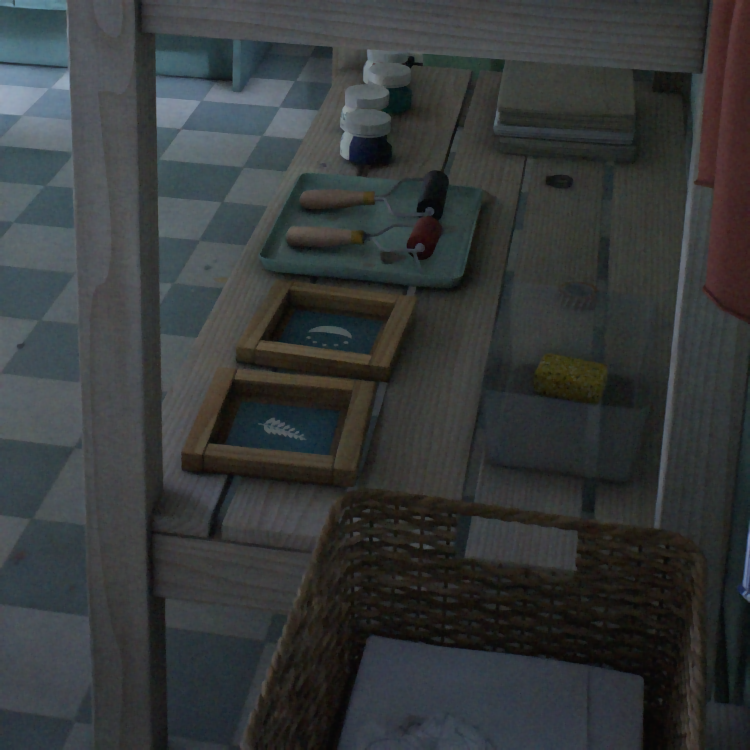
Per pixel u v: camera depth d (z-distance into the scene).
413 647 1.315
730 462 1.390
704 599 1.194
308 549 1.522
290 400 1.738
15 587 1.923
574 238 2.124
